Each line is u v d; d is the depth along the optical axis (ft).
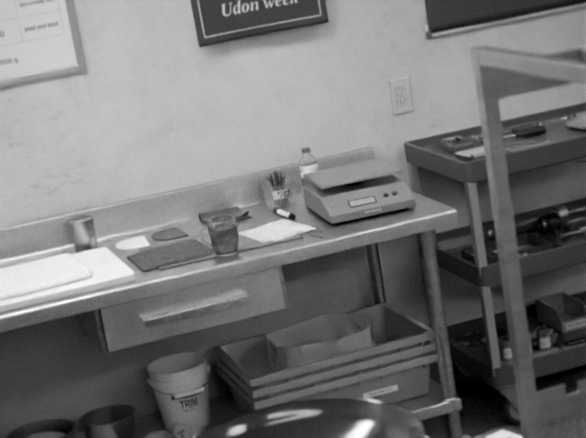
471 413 16.449
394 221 14.472
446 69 16.626
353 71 16.314
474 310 17.234
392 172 14.951
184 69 15.765
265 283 14.145
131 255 14.740
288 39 16.039
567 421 15.811
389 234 14.385
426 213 14.576
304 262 16.527
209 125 15.948
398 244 16.817
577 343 16.111
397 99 16.494
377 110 16.472
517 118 16.899
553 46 16.956
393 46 16.399
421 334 15.092
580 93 17.155
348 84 16.323
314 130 16.299
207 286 13.983
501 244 8.029
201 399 15.369
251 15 15.768
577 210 16.863
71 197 15.648
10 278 14.153
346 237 14.262
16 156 15.409
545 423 15.853
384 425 8.627
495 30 16.717
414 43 16.464
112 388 16.133
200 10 15.593
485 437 11.546
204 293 13.986
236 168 16.116
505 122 16.864
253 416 8.875
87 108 15.538
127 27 15.515
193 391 15.166
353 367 14.901
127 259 14.700
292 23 15.898
